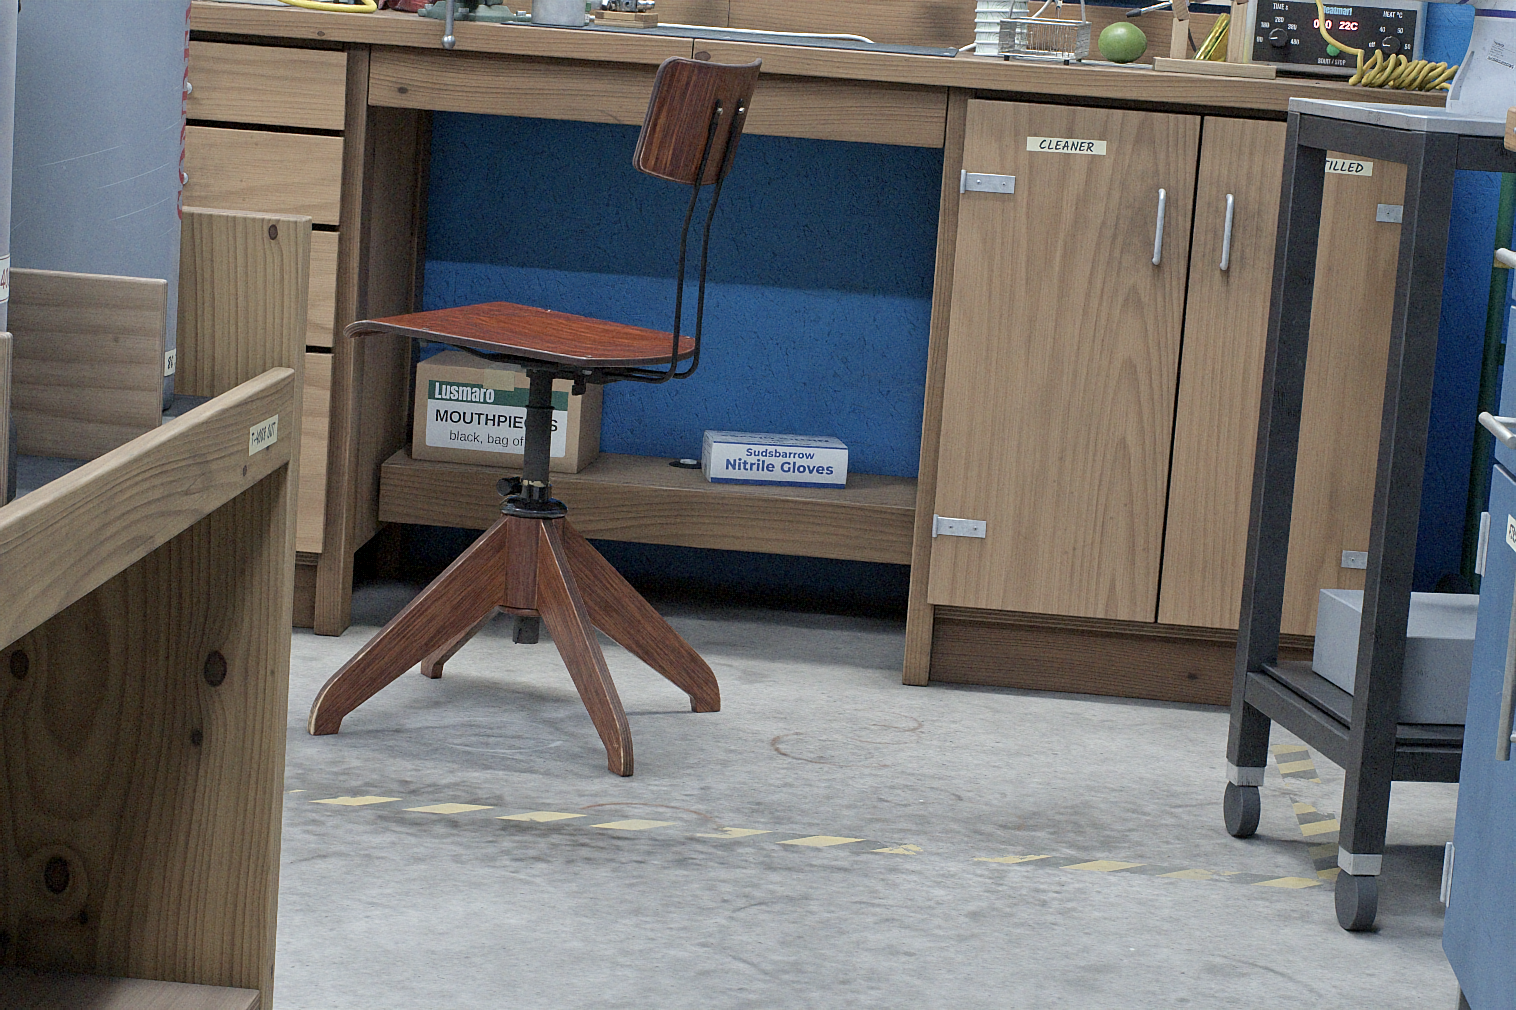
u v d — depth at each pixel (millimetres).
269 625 2732
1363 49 4846
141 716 2752
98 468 2120
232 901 2771
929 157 5214
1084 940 3527
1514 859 2892
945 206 4645
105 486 2124
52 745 2762
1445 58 5133
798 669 4811
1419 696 3680
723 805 3990
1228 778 4020
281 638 2734
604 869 3669
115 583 2736
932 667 4793
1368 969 3496
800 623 5157
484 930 3406
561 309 5293
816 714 4524
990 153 4610
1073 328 4639
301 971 3226
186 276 2693
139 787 2762
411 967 3264
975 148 4610
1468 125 3495
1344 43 4847
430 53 4665
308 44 4675
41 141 2477
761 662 4842
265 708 2744
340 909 3443
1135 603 4692
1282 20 4848
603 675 4143
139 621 2740
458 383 5067
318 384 4729
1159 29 5134
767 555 5330
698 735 4348
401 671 4241
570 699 4507
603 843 3778
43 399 2327
